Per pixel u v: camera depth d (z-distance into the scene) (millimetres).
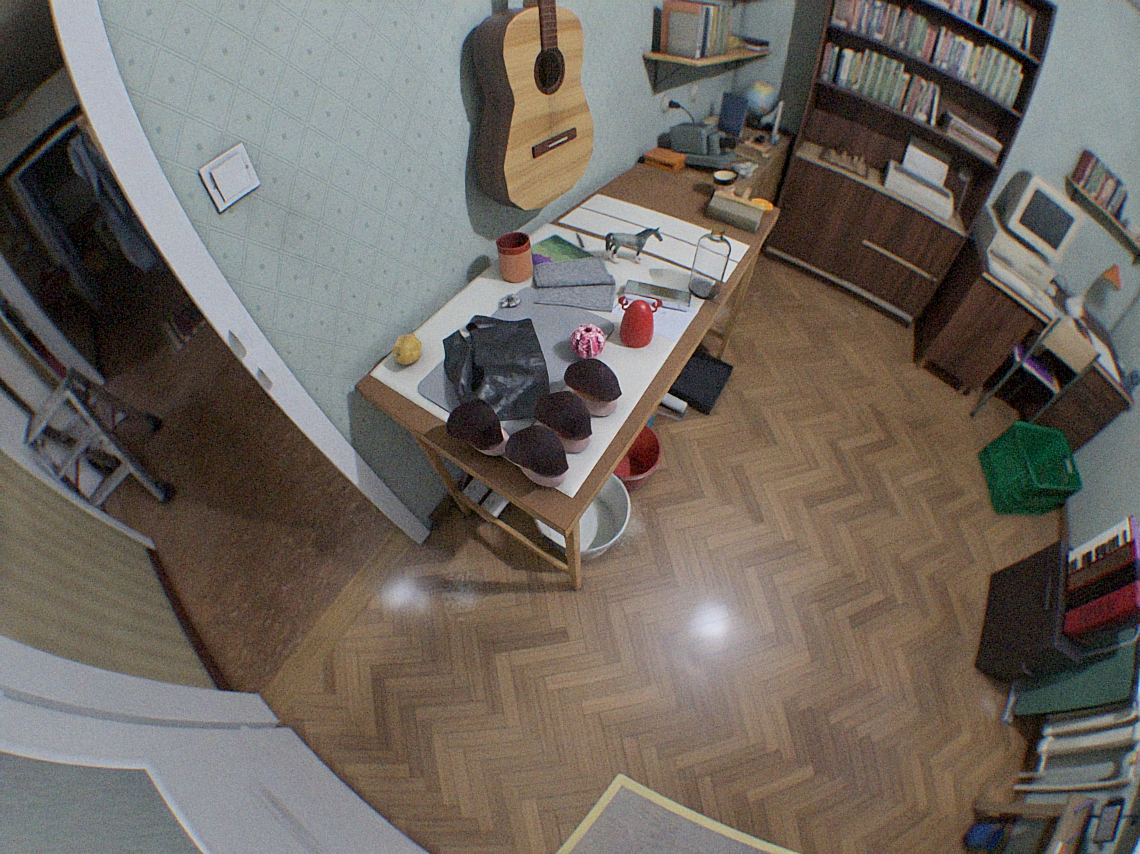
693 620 1297
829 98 1580
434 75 623
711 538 1450
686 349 868
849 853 764
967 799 743
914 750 931
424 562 1428
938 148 1375
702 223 1151
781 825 880
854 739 1007
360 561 1425
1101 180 679
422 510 1396
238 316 560
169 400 1912
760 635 1251
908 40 968
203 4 222
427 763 1049
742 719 1104
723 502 1523
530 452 653
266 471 1636
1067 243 929
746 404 1762
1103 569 603
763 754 1030
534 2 565
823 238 2013
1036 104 789
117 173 270
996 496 1393
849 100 1518
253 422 1789
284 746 932
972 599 1201
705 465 1610
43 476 797
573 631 1295
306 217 592
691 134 1354
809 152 1742
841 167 1643
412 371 856
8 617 323
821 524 1451
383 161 659
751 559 1399
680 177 1334
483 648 1266
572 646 1268
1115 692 403
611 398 717
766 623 1272
